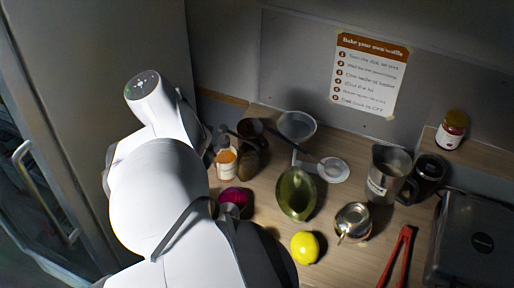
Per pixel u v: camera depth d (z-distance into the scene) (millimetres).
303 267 1104
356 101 1344
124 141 718
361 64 1242
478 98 1150
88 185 1109
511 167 1177
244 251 362
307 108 1455
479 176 1209
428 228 1186
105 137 1121
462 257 989
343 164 1308
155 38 1203
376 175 1160
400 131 1354
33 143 888
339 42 1221
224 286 347
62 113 932
